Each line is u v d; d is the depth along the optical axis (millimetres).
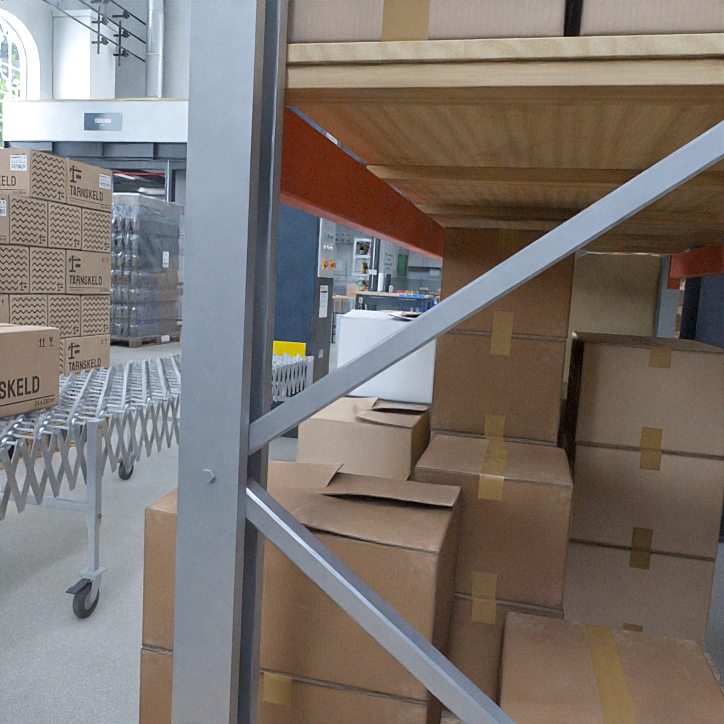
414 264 15989
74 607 1970
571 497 1324
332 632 1071
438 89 678
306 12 705
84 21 15568
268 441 680
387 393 2155
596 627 1303
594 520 1737
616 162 1117
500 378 1694
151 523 1130
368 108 865
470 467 1413
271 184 686
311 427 1844
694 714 1046
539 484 1338
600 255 3061
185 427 671
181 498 680
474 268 1680
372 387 2165
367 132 1004
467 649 1407
